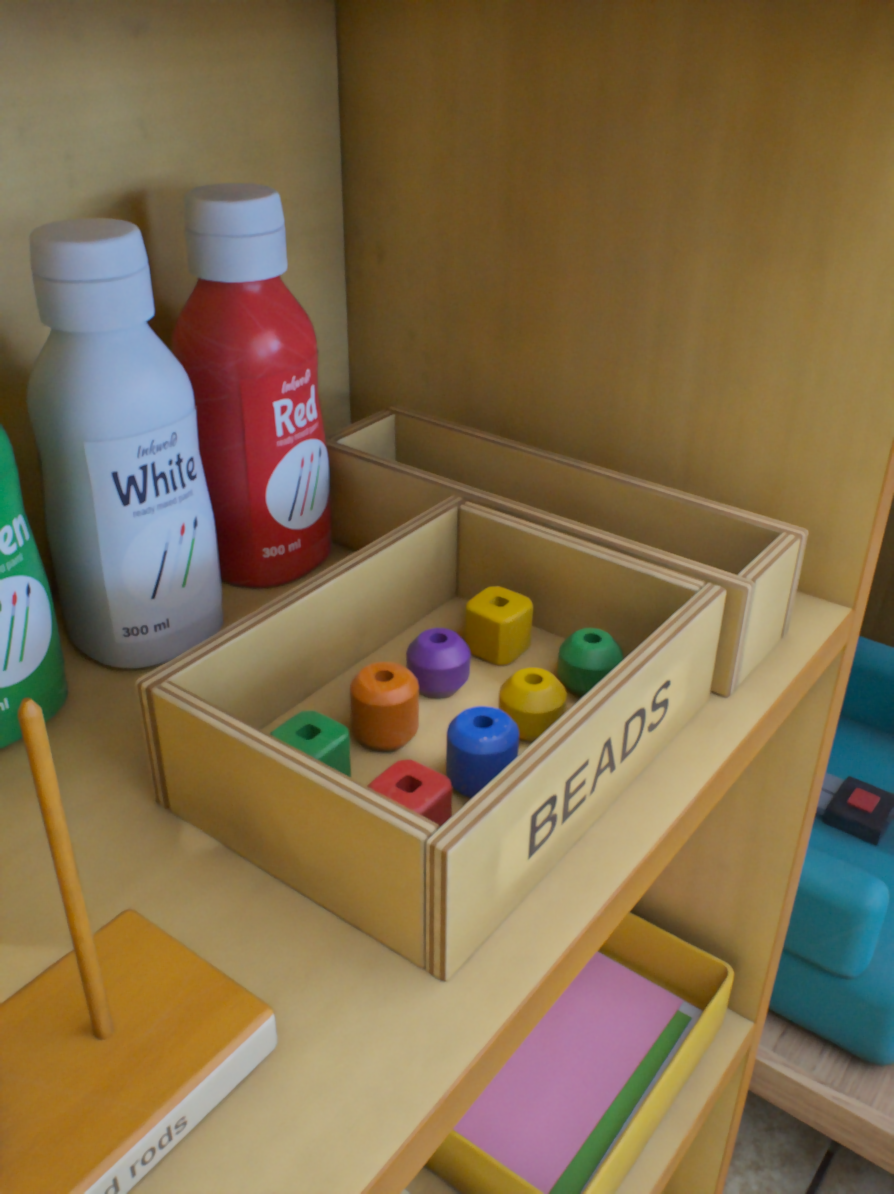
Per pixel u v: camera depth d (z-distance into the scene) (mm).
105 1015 278
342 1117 281
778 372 468
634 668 362
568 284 512
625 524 493
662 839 368
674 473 519
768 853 581
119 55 442
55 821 243
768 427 481
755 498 499
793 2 406
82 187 448
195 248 437
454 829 297
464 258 541
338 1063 294
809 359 458
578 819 359
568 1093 589
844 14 397
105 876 350
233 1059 281
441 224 540
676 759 402
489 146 507
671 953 639
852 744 996
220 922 335
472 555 466
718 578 414
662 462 521
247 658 383
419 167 534
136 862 356
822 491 478
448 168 525
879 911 752
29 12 407
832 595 496
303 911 339
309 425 480
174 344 459
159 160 473
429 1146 288
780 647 465
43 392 396
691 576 420
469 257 538
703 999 639
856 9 394
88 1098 267
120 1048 279
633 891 360
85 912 260
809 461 476
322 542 512
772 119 427
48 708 412
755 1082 817
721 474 504
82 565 422
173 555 428
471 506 459
